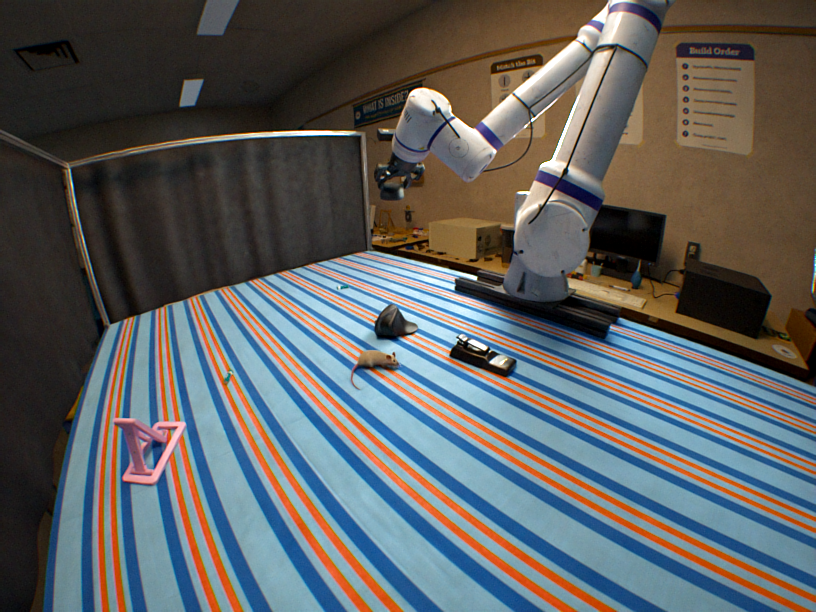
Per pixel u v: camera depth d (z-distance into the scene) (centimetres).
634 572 21.7
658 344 64.0
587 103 47.2
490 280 107.0
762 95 74.6
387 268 130.9
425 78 234.8
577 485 34.3
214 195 106.4
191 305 102.8
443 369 62.3
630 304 117.2
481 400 52.8
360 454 42.8
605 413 46.0
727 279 90.4
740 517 22.1
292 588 24.3
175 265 103.5
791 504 19.7
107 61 167.2
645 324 169.5
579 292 134.8
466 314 85.9
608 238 155.7
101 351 70.7
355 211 153.3
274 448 43.5
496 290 89.2
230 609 20.9
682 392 47.0
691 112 108.2
